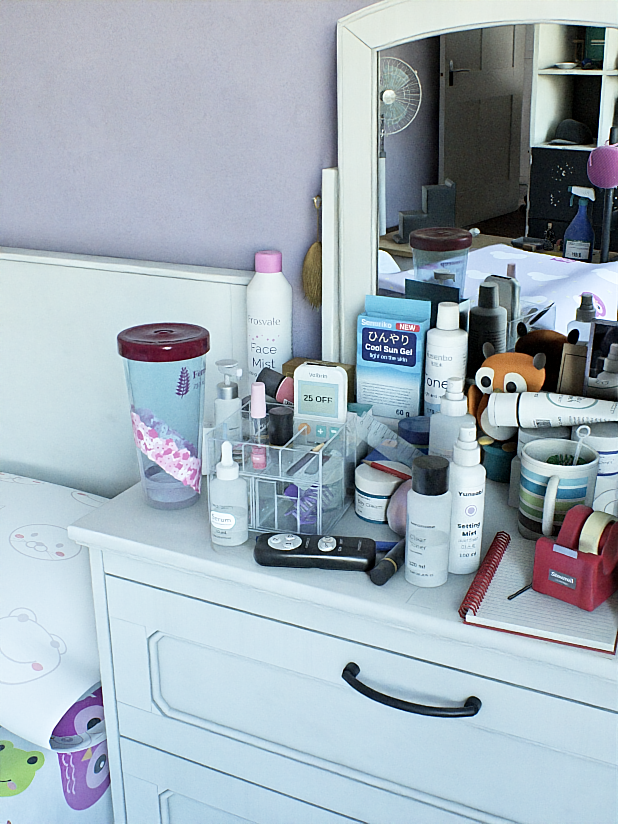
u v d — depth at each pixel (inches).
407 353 47.64
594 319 42.50
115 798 47.34
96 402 64.25
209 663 42.14
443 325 45.93
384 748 39.15
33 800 45.76
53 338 64.24
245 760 42.49
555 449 41.51
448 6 43.44
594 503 41.73
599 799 35.28
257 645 40.06
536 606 34.89
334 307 51.86
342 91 47.86
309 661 39.06
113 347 62.13
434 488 35.58
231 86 55.31
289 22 52.56
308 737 40.85
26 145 63.30
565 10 40.62
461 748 37.40
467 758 37.42
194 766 44.12
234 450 42.26
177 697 43.72
